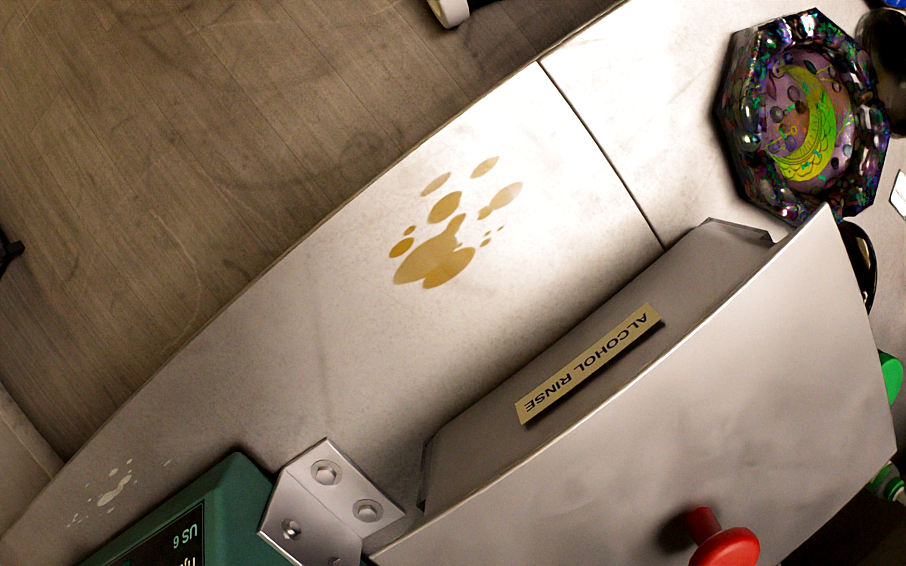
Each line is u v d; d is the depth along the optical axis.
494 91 0.240
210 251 1.125
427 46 1.023
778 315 0.169
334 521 0.291
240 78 1.025
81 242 1.106
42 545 0.320
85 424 1.246
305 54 1.018
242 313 0.266
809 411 0.182
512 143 0.247
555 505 0.187
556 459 0.181
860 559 0.358
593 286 0.267
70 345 1.179
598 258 0.263
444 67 1.036
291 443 0.288
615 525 0.192
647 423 0.179
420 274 0.262
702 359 0.173
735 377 0.175
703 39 0.233
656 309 0.220
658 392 0.175
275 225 1.114
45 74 0.983
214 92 1.030
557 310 0.270
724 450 0.184
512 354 0.276
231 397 0.279
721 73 0.238
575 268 0.264
